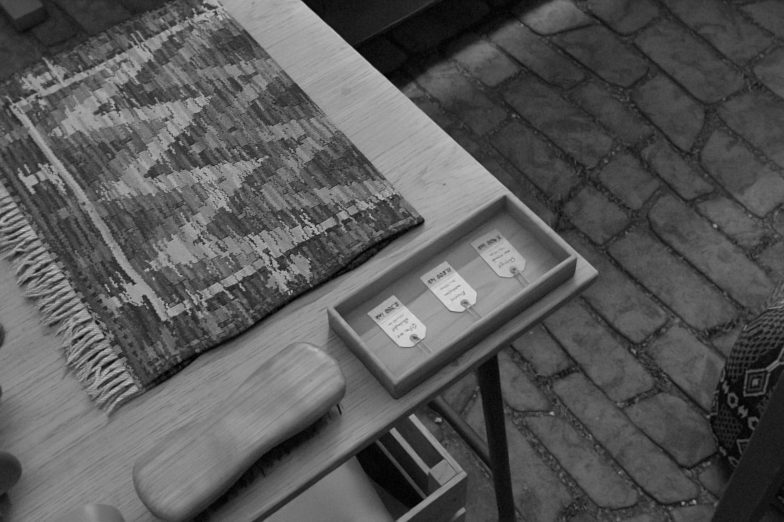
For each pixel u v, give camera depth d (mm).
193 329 1038
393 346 1023
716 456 1767
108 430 990
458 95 2237
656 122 2175
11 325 1059
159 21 1285
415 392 1002
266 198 1127
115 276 1077
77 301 1063
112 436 986
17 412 1004
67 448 981
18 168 1162
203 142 1174
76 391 1014
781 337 1501
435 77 2268
